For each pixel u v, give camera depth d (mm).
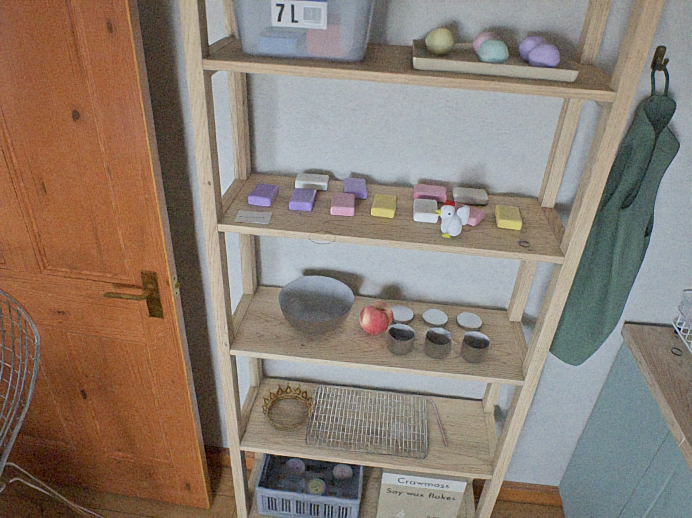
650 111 1130
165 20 1183
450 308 1491
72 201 1246
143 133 1113
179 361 1471
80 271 1358
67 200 1247
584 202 999
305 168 1345
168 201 1438
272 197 1196
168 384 1530
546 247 1097
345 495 1798
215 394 1838
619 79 880
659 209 1305
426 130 1260
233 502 1899
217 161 1070
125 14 985
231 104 1208
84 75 1074
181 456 1712
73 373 1567
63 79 1085
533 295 1481
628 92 884
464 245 1086
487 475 1462
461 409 1665
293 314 1404
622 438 1452
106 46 1023
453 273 1469
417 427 1595
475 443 1554
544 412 1724
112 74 1052
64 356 1530
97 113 1107
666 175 1257
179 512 1854
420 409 1656
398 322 1418
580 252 1057
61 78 1084
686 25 1080
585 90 890
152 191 1186
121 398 1615
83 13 994
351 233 1105
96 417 1684
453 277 1476
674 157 1147
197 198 1424
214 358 1743
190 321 1666
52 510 1828
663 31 1091
